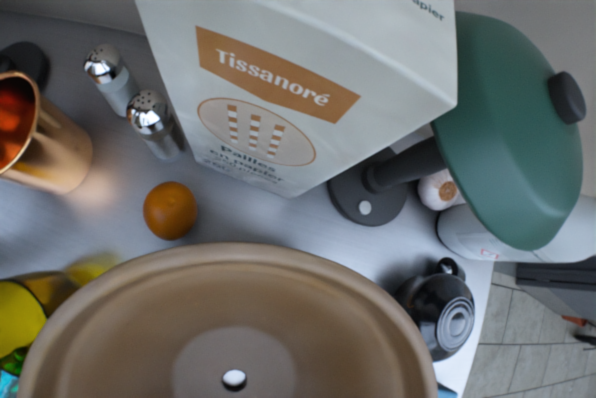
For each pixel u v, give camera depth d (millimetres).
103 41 250
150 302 161
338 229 281
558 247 169
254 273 166
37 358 95
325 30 61
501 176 90
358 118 93
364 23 63
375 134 98
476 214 100
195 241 246
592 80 137
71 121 197
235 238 255
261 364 232
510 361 1408
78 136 204
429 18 71
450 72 68
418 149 190
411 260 296
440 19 72
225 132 152
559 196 91
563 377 1575
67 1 211
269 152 159
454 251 307
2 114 157
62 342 111
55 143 167
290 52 73
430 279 249
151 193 201
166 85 116
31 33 227
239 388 227
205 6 63
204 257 126
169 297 170
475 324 308
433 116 75
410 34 67
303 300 192
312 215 277
